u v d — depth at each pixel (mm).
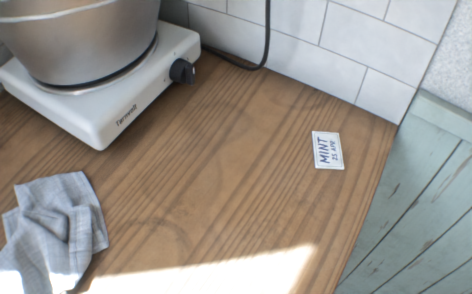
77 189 400
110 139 422
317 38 469
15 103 491
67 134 457
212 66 553
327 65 492
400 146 522
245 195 414
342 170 443
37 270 329
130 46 406
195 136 465
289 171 438
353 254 823
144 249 366
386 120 501
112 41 374
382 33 411
